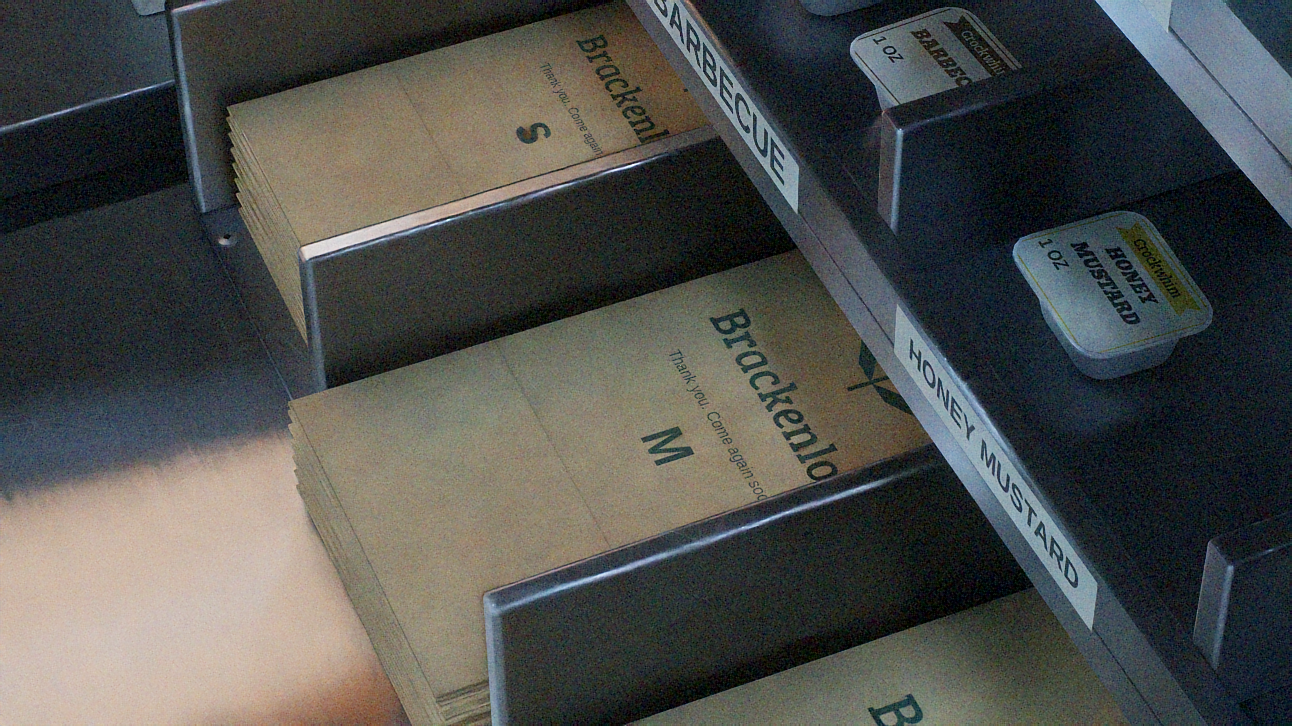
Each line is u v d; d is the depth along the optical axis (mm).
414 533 1170
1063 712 1124
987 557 1157
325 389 1231
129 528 1245
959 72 1043
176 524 1246
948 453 971
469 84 1329
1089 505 912
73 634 1208
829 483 1106
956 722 1122
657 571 1087
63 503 1254
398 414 1212
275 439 1277
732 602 1114
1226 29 735
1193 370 979
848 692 1132
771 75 1043
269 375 1302
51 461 1270
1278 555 849
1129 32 780
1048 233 990
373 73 1333
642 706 1132
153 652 1201
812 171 1011
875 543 1125
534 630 1081
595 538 1168
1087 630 912
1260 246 1017
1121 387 975
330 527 1207
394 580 1155
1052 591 927
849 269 1003
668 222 1248
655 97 1322
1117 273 977
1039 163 1000
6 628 1210
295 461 1231
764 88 1039
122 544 1239
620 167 1221
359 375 1233
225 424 1283
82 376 1302
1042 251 984
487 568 1158
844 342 1238
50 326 1323
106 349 1313
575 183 1215
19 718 1180
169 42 1307
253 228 1343
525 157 1298
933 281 1008
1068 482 918
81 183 1452
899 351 982
